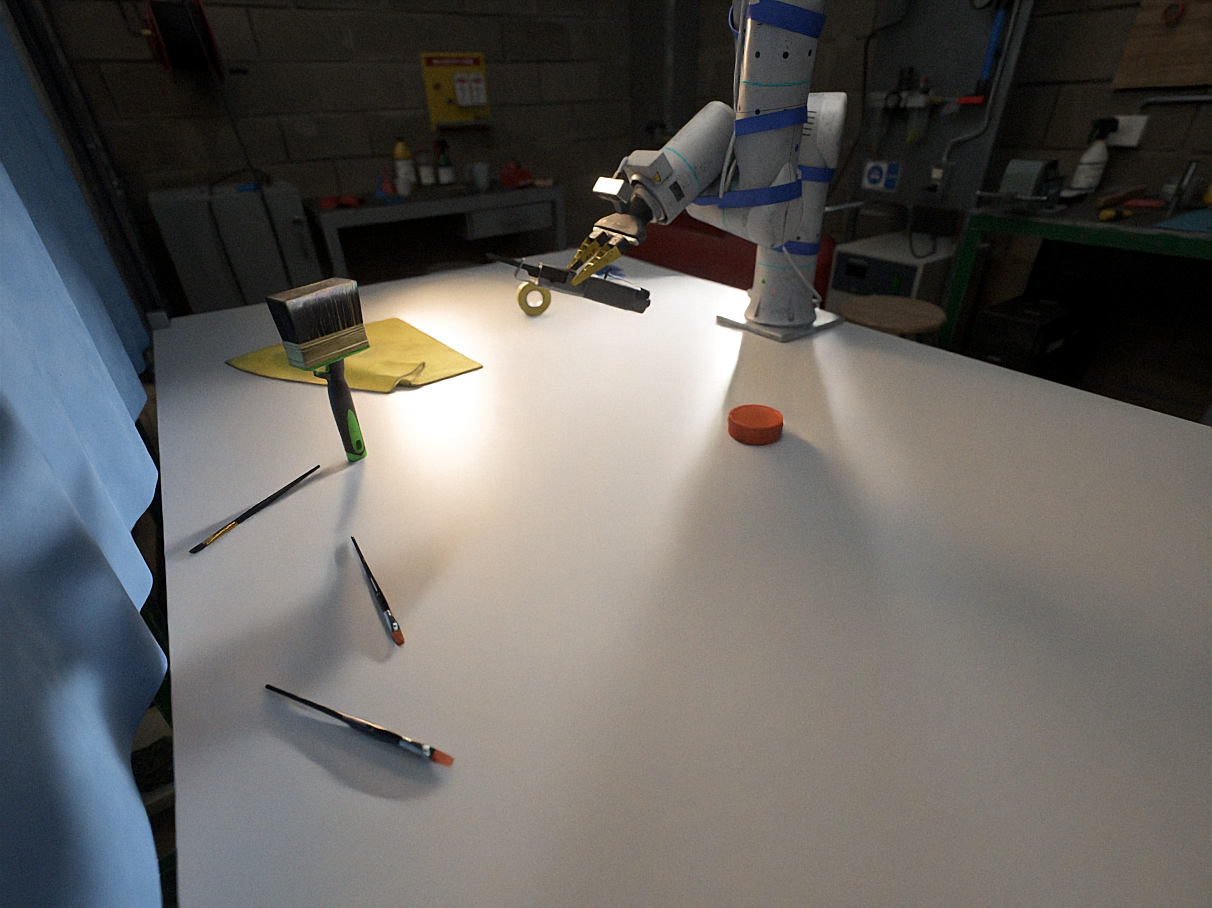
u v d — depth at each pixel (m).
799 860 0.413
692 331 1.322
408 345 1.297
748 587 0.637
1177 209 1.743
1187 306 2.043
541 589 0.645
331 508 0.789
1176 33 1.860
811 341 1.244
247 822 0.448
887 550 0.680
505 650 0.575
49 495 0.462
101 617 0.495
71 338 0.716
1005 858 0.411
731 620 0.598
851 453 0.861
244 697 0.542
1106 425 0.904
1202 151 1.913
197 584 0.672
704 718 0.506
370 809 0.452
